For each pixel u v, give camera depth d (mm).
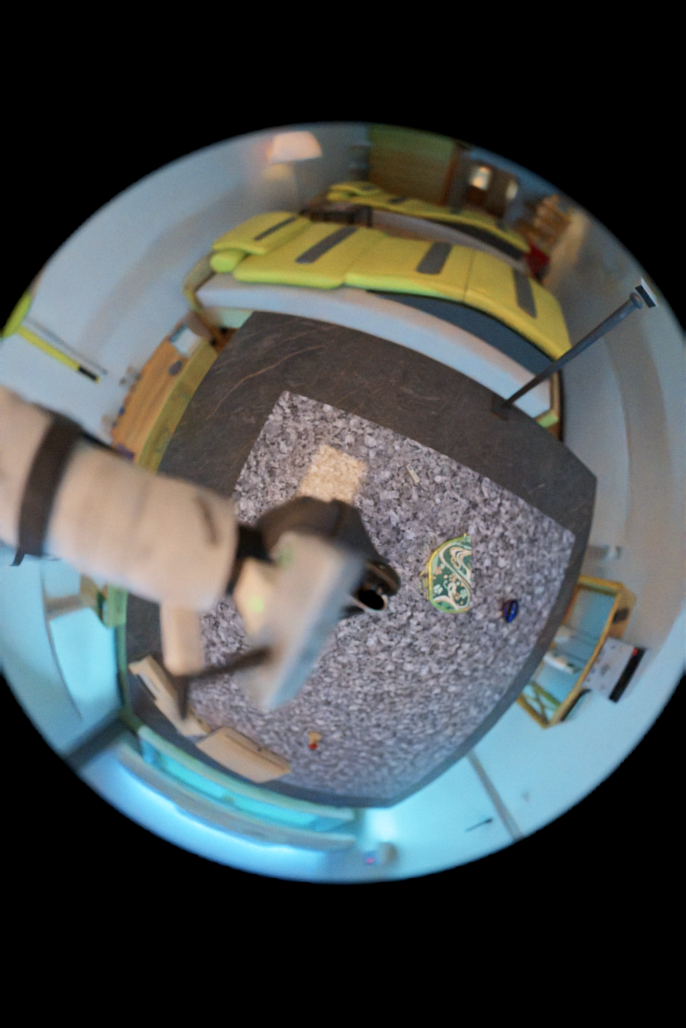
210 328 1092
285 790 406
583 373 916
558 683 565
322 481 490
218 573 105
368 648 463
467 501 485
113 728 835
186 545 94
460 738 428
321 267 656
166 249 448
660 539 298
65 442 50
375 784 410
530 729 508
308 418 501
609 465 689
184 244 512
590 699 317
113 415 844
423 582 453
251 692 84
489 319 605
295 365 515
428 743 430
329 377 511
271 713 447
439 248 580
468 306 618
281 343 521
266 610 92
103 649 920
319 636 92
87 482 61
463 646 459
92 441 79
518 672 446
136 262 362
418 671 456
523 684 443
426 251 614
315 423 500
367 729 441
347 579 93
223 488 494
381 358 515
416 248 636
